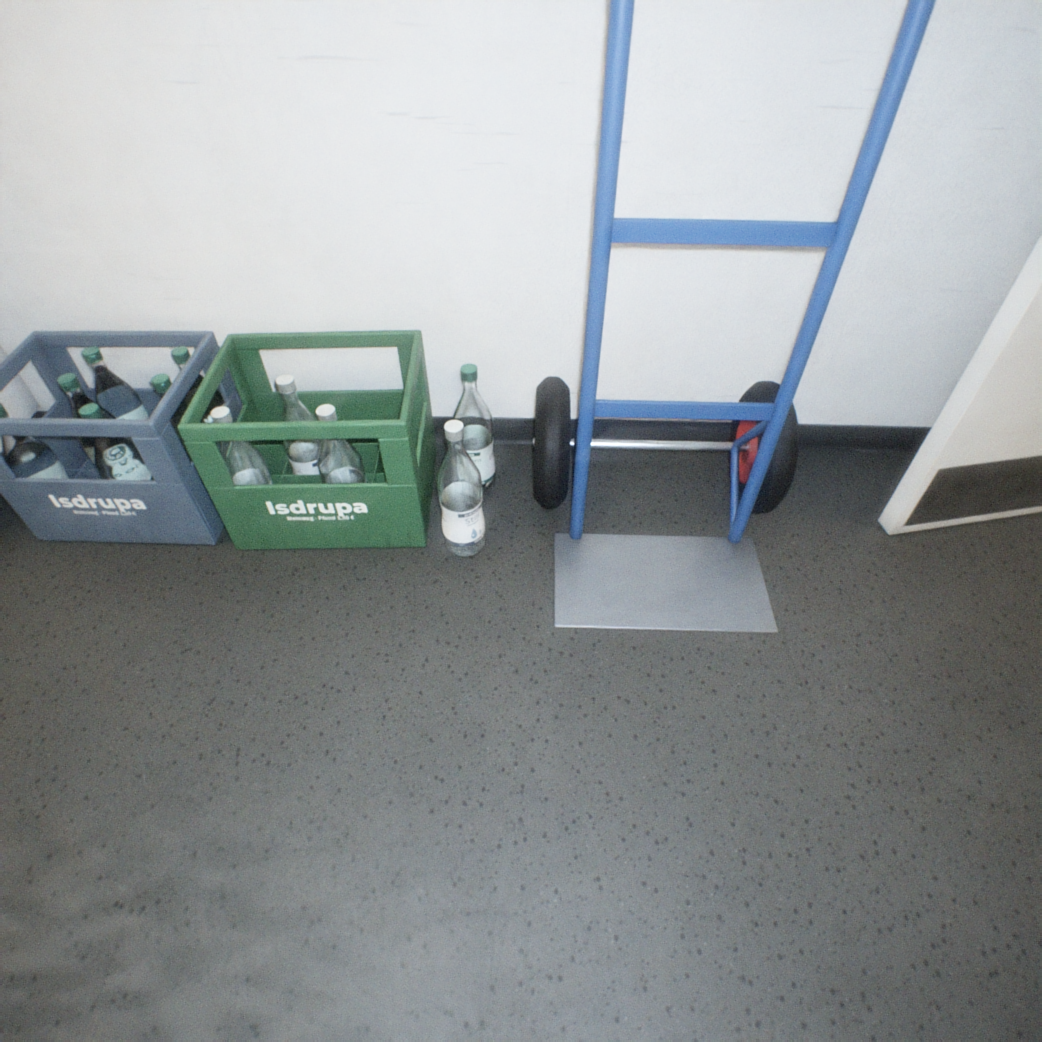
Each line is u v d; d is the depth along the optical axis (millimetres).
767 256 1108
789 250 1099
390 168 1029
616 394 1336
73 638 1096
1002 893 815
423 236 1109
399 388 1347
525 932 797
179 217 1098
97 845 867
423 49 907
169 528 1199
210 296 1207
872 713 990
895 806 894
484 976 765
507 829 882
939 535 1238
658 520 1272
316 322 1240
